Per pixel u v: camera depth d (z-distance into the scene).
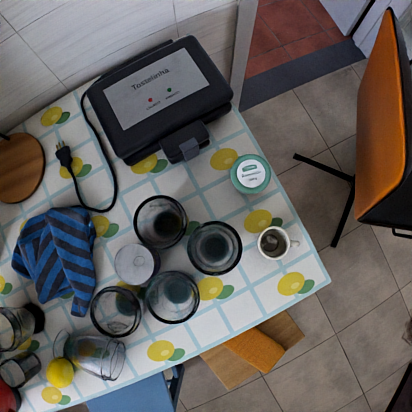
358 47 1.507
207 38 0.763
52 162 0.639
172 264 0.614
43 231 0.590
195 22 0.675
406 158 0.488
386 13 0.553
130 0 0.513
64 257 0.569
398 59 0.520
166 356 0.591
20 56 0.489
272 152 1.432
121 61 0.684
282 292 0.607
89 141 0.644
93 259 0.614
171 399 0.886
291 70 1.483
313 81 1.478
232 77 1.035
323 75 1.481
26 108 0.642
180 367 1.270
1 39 0.424
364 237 1.386
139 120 0.546
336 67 1.488
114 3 0.500
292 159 1.429
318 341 1.329
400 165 0.507
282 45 1.503
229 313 0.602
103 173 0.635
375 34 1.328
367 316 1.341
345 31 1.475
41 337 0.593
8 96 0.567
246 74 1.480
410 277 1.361
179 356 0.592
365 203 0.798
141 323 0.599
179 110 0.549
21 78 0.544
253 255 0.616
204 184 0.633
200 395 1.299
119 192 0.631
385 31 0.575
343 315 1.343
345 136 1.444
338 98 1.468
